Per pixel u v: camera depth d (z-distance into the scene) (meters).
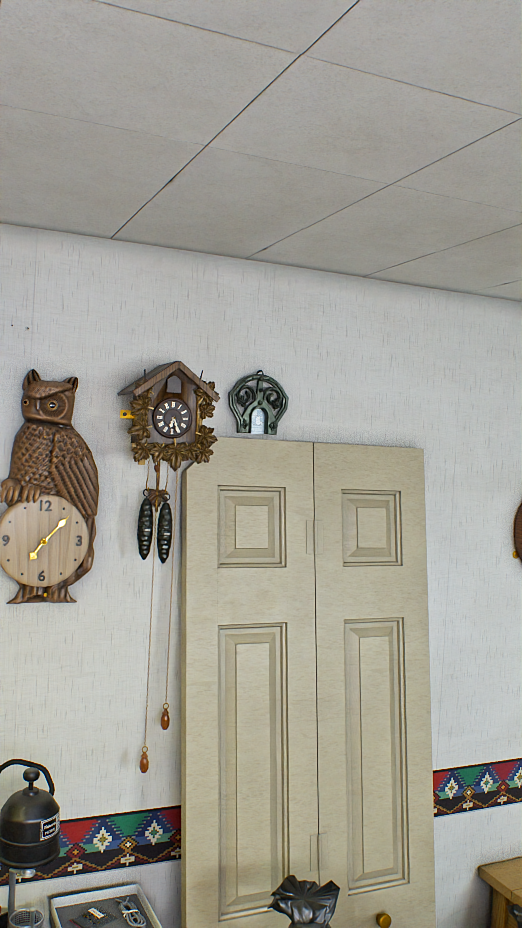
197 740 1.671
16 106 1.019
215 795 1.674
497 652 2.139
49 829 1.406
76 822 1.706
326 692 1.802
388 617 1.887
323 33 0.804
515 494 2.141
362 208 1.379
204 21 0.788
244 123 1.040
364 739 1.829
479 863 2.147
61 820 1.693
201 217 1.489
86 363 1.676
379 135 1.057
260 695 1.740
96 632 1.708
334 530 1.854
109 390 1.698
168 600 1.768
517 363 2.127
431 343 2.016
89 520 1.668
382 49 0.826
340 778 1.793
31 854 1.387
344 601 1.845
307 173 1.219
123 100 0.987
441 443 2.040
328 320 1.898
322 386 1.898
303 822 1.746
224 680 1.725
